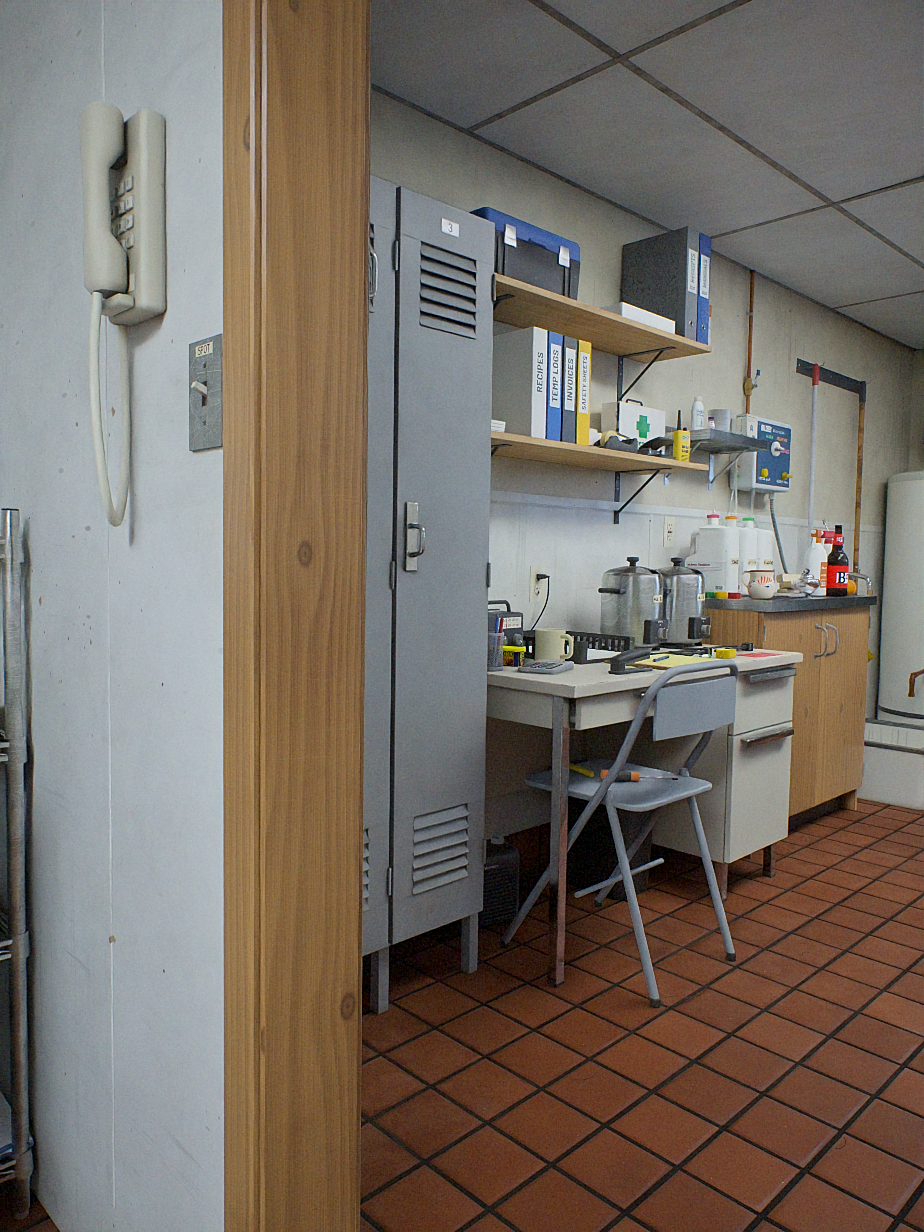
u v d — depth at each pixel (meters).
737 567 3.281
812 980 2.188
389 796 1.951
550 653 2.407
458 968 2.222
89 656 1.191
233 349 0.877
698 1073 1.784
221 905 0.954
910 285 3.842
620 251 3.066
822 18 1.967
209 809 0.967
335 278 0.911
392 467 1.905
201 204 0.937
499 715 2.235
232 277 0.874
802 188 2.865
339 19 0.897
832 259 3.520
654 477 3.285
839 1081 1.765
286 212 0.866
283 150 0.860
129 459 1.064
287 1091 0.924
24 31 1.290
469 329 2.050
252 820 0.884
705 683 2.125
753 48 2.085
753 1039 1.913
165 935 1.054
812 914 2.598
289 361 0.878
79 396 1.187
